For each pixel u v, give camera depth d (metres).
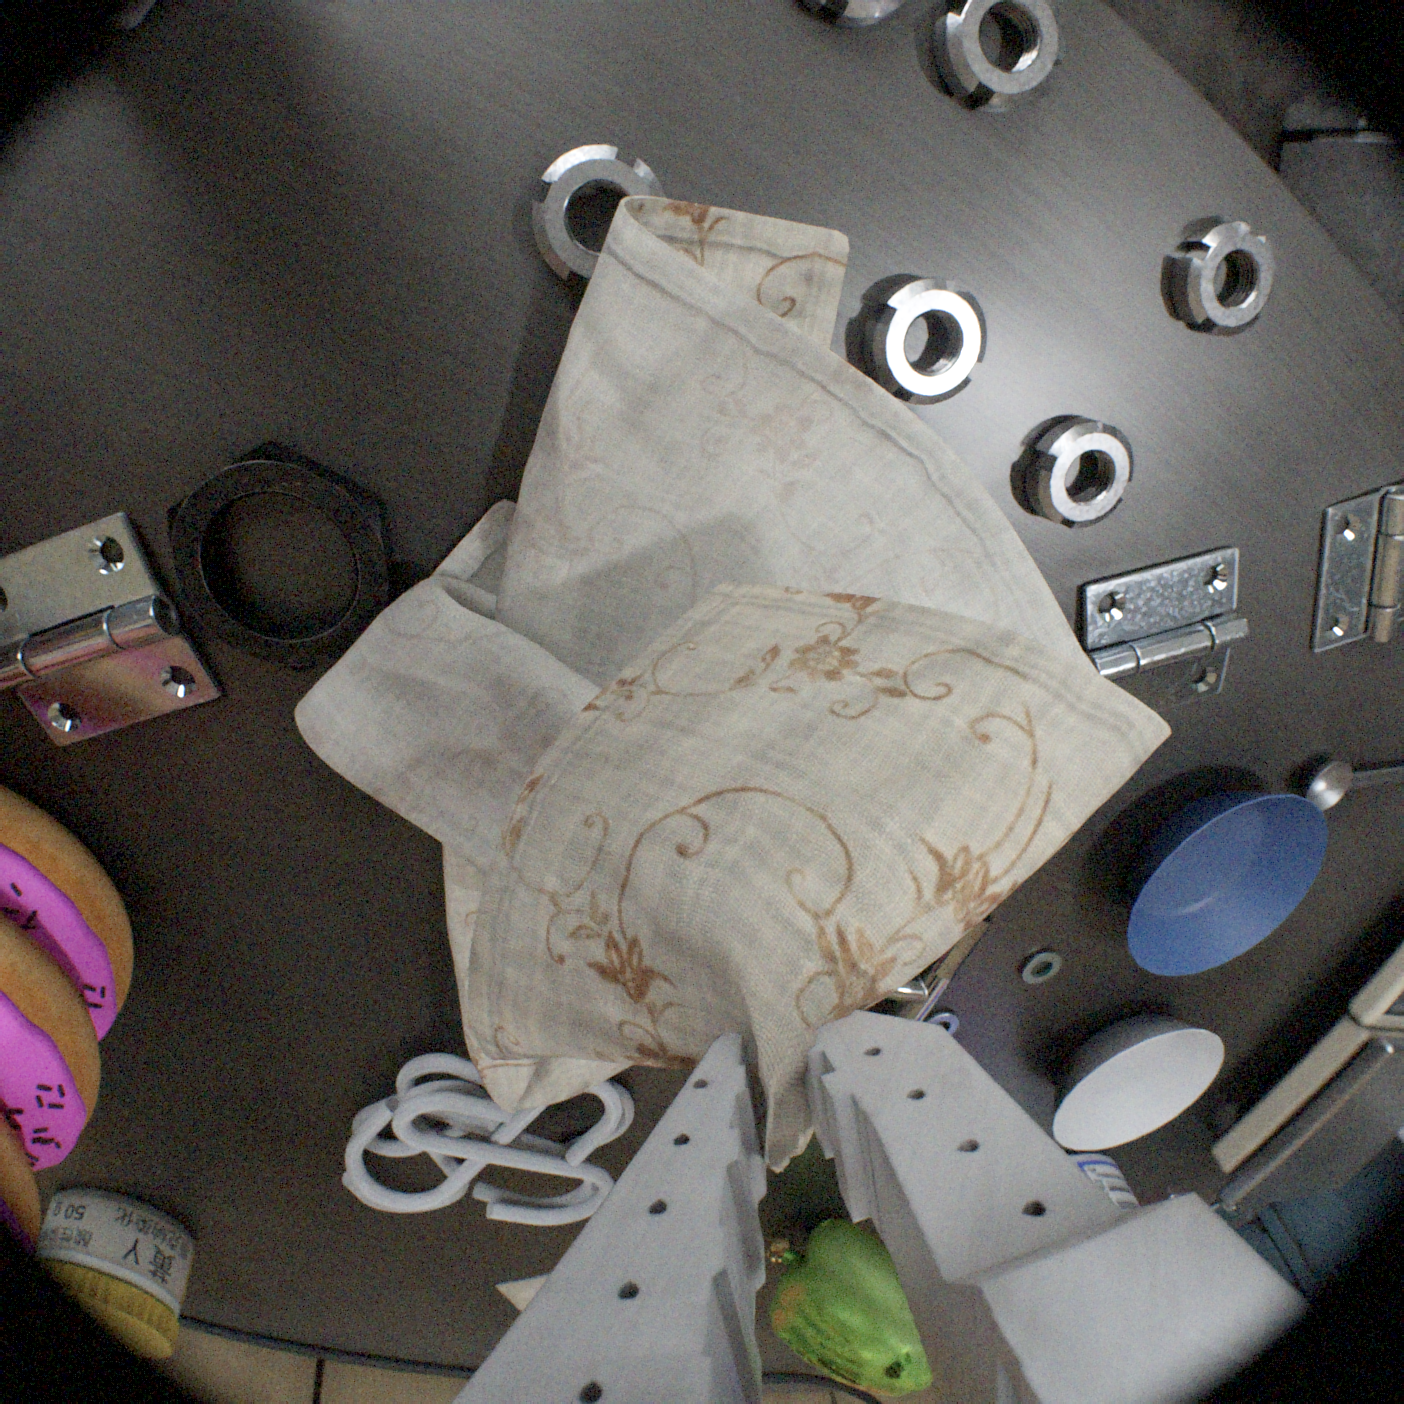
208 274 0.143
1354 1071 0.300
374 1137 0.268
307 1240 0.303
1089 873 0.260
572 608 0.170
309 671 0.186
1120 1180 0.347
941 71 0.143
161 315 0.145
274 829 0.205
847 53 0.142
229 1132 0.263
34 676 0.165
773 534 0.172
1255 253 0.163
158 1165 0.268
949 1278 0.055
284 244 0.144
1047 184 0.158
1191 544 0.206
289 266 0.146
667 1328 0.056
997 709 0.115
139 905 0.211
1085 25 0.143
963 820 0.106
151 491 0.161
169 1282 0.263
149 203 0.135
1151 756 0.240
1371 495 0.204
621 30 0.135
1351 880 0.292
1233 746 0.244
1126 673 0.209
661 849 0.107
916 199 0.157
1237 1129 0.347
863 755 0.112
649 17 0.135
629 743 0.129
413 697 0.160
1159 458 0.192
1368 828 0.278
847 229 0.158
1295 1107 0.325
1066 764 0.111
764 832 0.104
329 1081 0.255
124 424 0.154
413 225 0.146
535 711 0.154
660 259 0.132
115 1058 0.238
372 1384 0.382
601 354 0.143
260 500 0.166
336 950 0.228
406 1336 0.359
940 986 0.257
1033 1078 0.316
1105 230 0.164
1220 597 0.210
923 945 0.102
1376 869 0.292
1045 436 0.183
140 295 0.143
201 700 0.182
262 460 0.154
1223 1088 0.355
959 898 0.103
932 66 0.145
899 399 0.174
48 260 0.136
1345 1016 0.318
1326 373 0.187
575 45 0.135
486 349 0.159
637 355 0.143
